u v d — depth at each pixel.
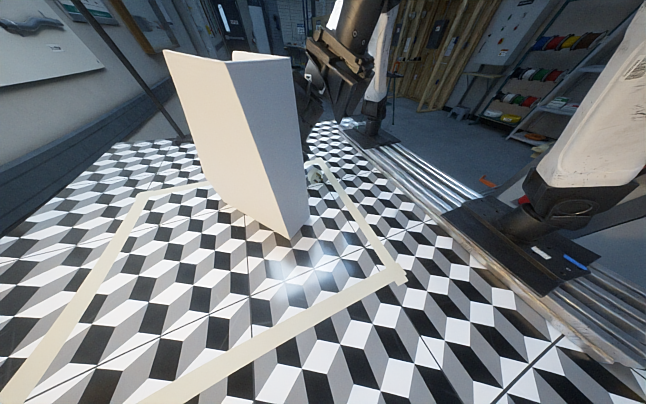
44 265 0.324
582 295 0.280
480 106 3.492
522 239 0.316
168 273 0.314
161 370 0.228
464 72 3.354
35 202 0.577
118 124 0.933
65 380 0.227
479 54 3.143
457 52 3.289
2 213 0.522
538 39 2.597
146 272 0.315
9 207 0.534
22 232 0.372
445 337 0.259
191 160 0.588
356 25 0.221
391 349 0.246
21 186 0.564
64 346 0.248
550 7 2.515
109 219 0.398
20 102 0.650
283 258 0.339
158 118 1.312
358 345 0.248
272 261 0.334
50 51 0.777
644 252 0.720
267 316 0.269
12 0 0.740
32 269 0.320
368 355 0.241
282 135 0.219
